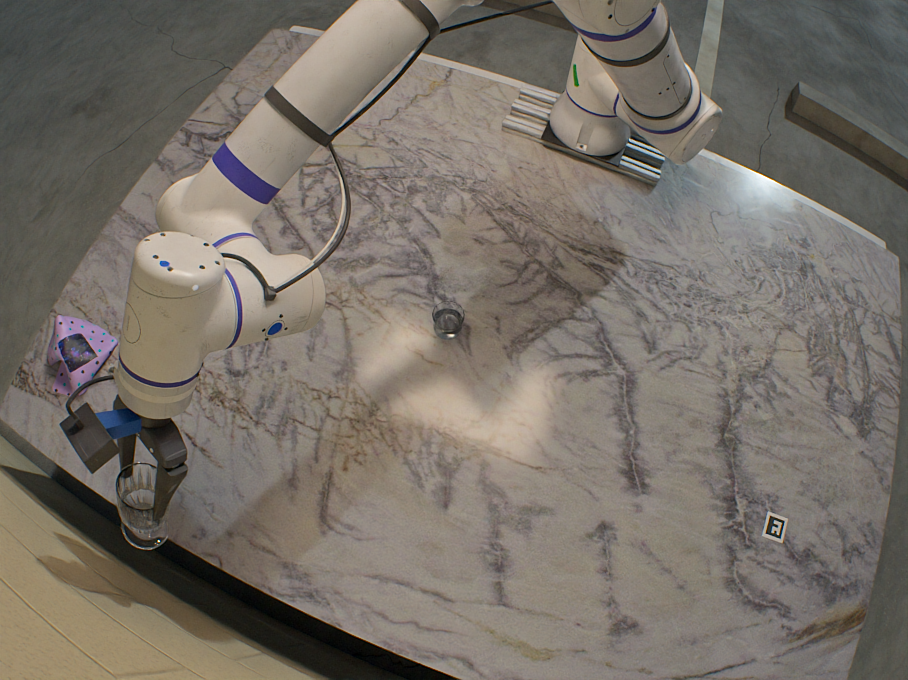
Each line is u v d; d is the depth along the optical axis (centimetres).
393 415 110.1
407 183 131.8
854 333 122.8
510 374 114.5
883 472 109.0
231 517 100.7
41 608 48.6
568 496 105.5
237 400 109.6
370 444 107.7
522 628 95.7
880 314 125.7
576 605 97.6
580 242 127.6
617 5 57.5
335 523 101.5
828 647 93.5
